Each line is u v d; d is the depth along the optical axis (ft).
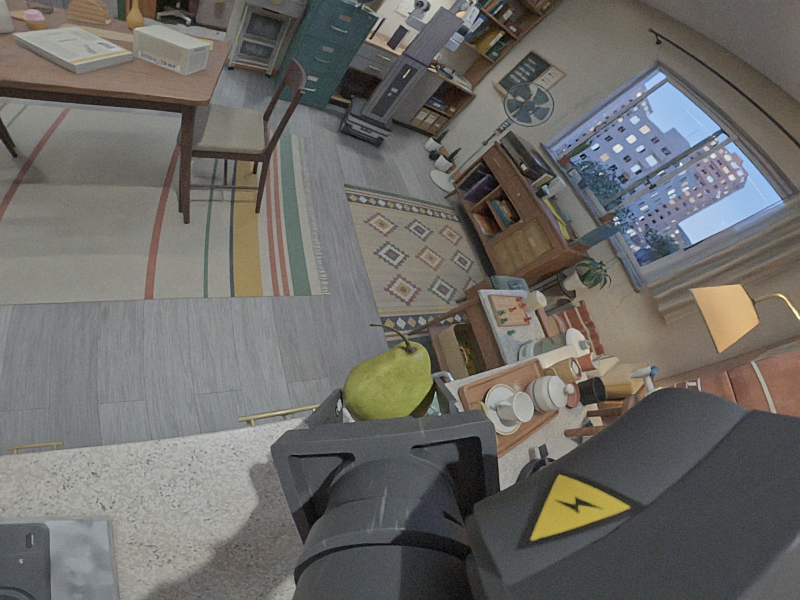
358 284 5.261
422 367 0.635
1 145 2.135
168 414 2.756
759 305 3.457
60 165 2.733
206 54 2.093
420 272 6.284
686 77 3.682
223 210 4.318
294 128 6.256
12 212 2.145
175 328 3.232
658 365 5.111
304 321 4.376
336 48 5.463
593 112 5.766
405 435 0.383
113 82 1.543
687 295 4.419
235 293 3.915
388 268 5.822
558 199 6.826
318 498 0.412
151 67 1.848
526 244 6.477
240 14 4.690
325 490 0.414
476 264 7.636
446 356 4.829
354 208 6.070
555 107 6.387
